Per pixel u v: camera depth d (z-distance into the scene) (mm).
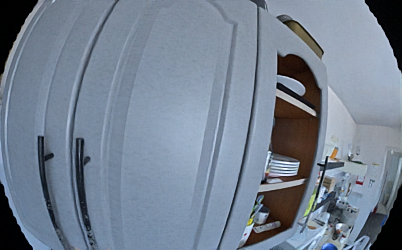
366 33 222
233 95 244
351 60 517
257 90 265
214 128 242
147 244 205
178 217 224
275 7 464
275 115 591
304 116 462
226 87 244
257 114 266
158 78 200
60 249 121
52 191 138
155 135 204
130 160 193
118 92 186
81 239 154
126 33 173
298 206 435
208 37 222
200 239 243
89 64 158
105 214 180
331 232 849
